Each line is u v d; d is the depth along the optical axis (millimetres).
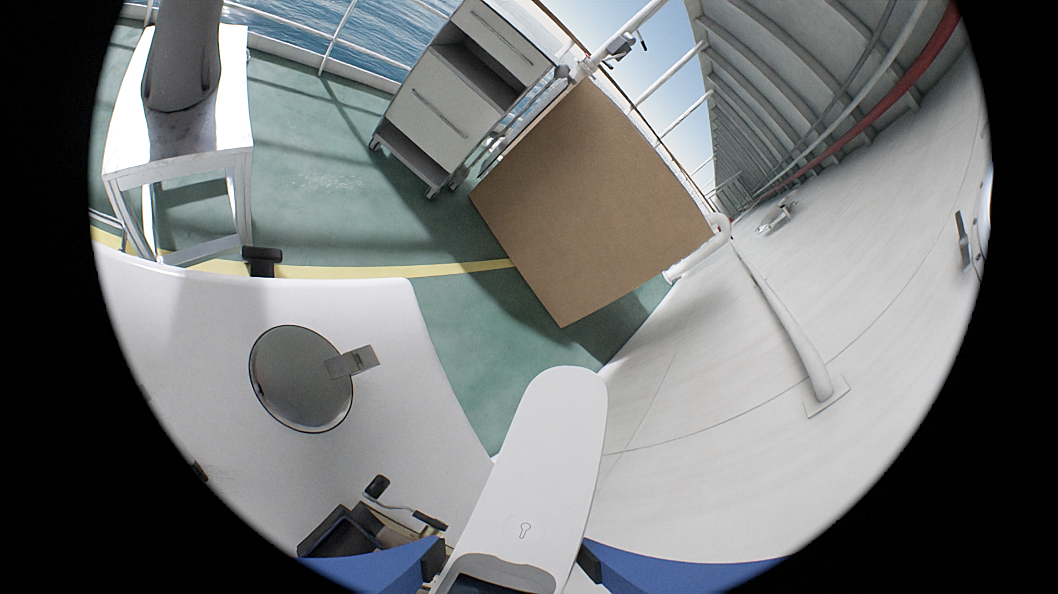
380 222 1020
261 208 621
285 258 616
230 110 292
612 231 1229
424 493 142
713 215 3127
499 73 1367
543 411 86
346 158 1063
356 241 880
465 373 841
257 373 99
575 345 1356
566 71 1116
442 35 979
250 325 144
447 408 249
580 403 87
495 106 1063
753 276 945
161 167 132
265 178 684
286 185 751
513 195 1447
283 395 105
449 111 1084
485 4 863
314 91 1098
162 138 133
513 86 1395
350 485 101
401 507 93
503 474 60
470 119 1095
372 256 896
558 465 62
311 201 812
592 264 1280
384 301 295
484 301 1157
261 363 108
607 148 1216
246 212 390
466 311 1051
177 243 279
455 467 191
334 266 750
